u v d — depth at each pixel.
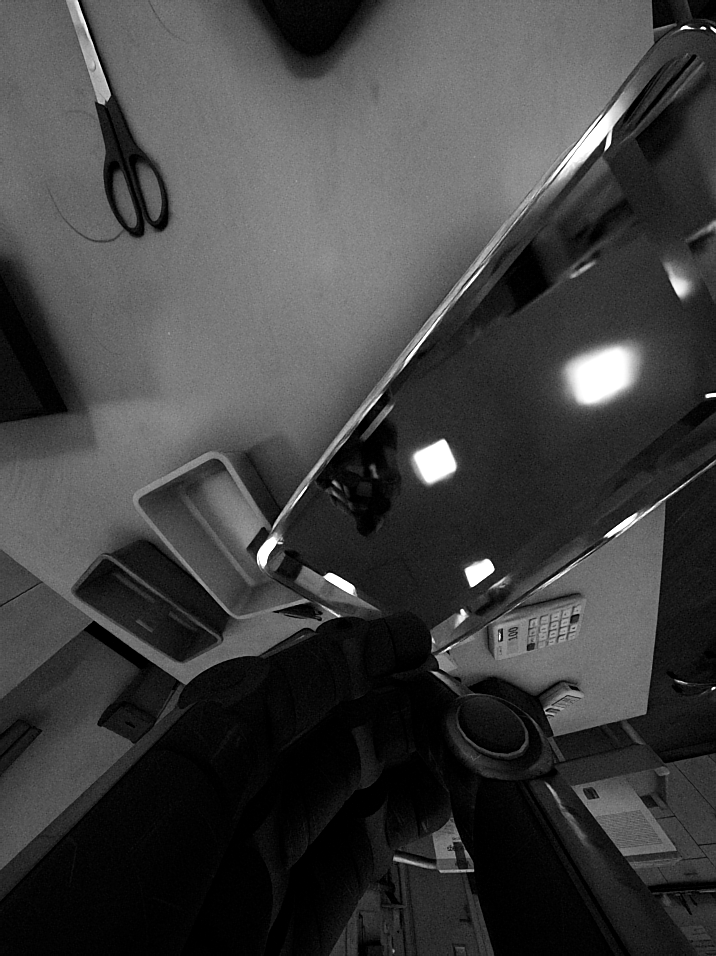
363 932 2.151
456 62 0.124
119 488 0.256
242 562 0.288
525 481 0.148
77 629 1.191
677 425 0.129
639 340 0.113
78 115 0.136
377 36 0.121
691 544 1.192
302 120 0.136
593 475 0.145
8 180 0.149
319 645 0.072
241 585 0.288
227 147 0.142
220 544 0.276
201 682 0.055
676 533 1.164
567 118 0.131
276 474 0.243
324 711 0.062
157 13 0.118
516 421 0.133
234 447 0.232
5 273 0.173
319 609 0.324
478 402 0.129
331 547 0.173
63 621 1.156
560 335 0.114
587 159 0.077
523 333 0.114
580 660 0.369
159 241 0.164
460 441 0.139
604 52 0.119
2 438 0.234
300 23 0.112
